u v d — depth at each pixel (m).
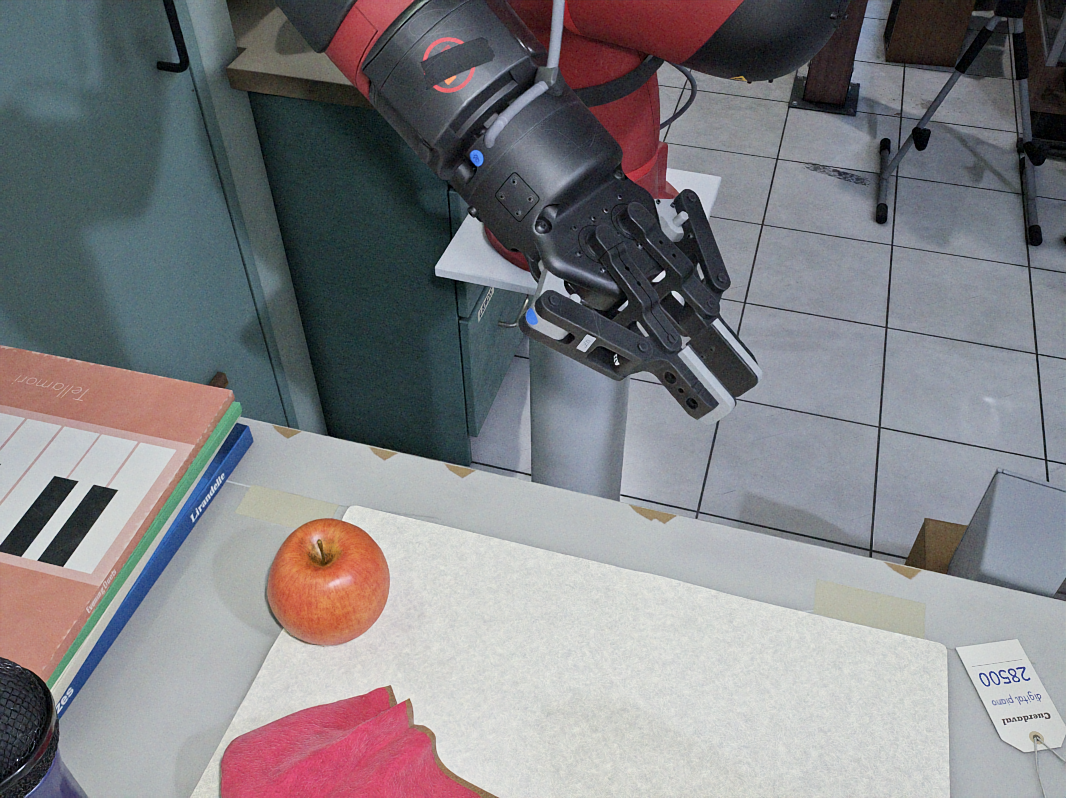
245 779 0.443
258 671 0.525
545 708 0.501
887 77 2.893
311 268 1.616
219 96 1.326
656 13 0.663
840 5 0.645
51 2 1.002
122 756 0.493
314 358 1.774
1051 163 2.564
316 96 1.297
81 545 0.535
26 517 0.549
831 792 0.470
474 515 0.596
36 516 0.549
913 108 2.767
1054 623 0.539
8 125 0.980
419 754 0.462
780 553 0.574
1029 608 0.546
